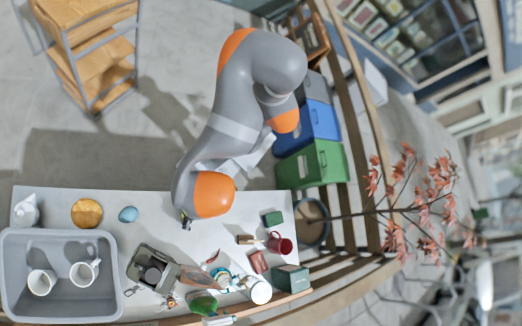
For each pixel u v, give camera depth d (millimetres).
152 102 1649
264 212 965
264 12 2743
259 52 431
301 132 1764
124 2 757
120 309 453
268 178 2061
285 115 781
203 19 2219
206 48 2117
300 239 1634
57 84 1211
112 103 1433
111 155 1366
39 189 502
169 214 745
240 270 822
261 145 1249
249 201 941
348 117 1893
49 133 1122
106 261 570
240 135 465
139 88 1614
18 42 1015
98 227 592
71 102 1261
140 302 587
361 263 1420
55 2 535
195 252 753
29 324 335
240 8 2627
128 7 842
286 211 1030
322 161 1564
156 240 691
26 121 1023
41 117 1100
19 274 354
